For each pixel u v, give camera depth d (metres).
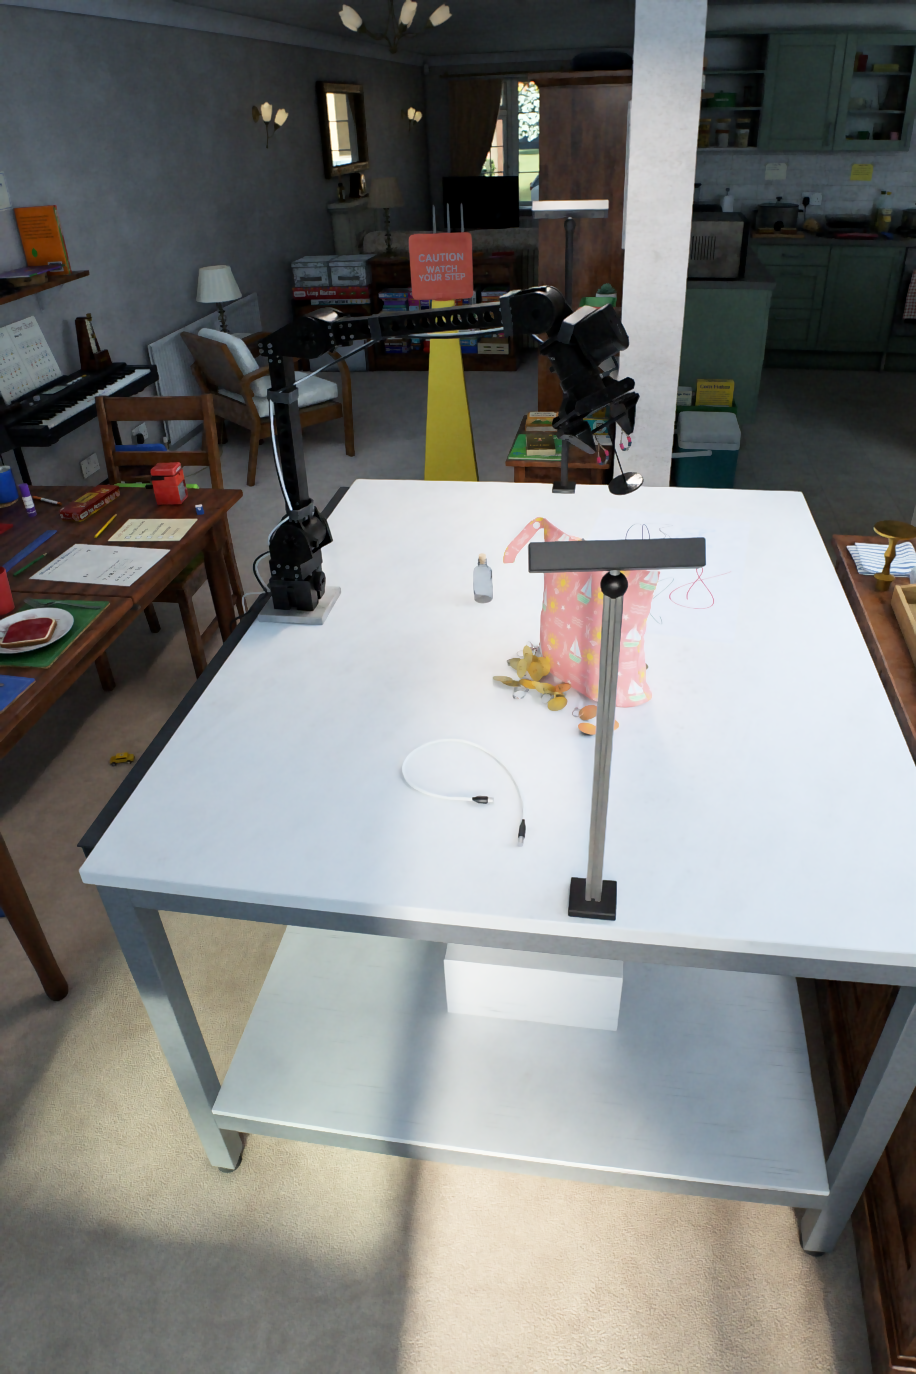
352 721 1.468
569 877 1.157
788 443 5.041
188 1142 1.727
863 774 1.304
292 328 1.433
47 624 1.948
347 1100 1.548
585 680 1.475
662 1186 1.436
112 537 2.399
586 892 1.099
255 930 2.186
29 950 1.914
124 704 3.050
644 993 1.713
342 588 1.871
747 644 1.622
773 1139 1.452
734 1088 1.535
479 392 6.130
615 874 1.158
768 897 1.113
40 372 3.701
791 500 2.183
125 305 4.473
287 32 6.067
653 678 1.540
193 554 2.528
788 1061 1.573
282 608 1.767
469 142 10.220
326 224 7.273
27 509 2.543
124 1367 1.391
